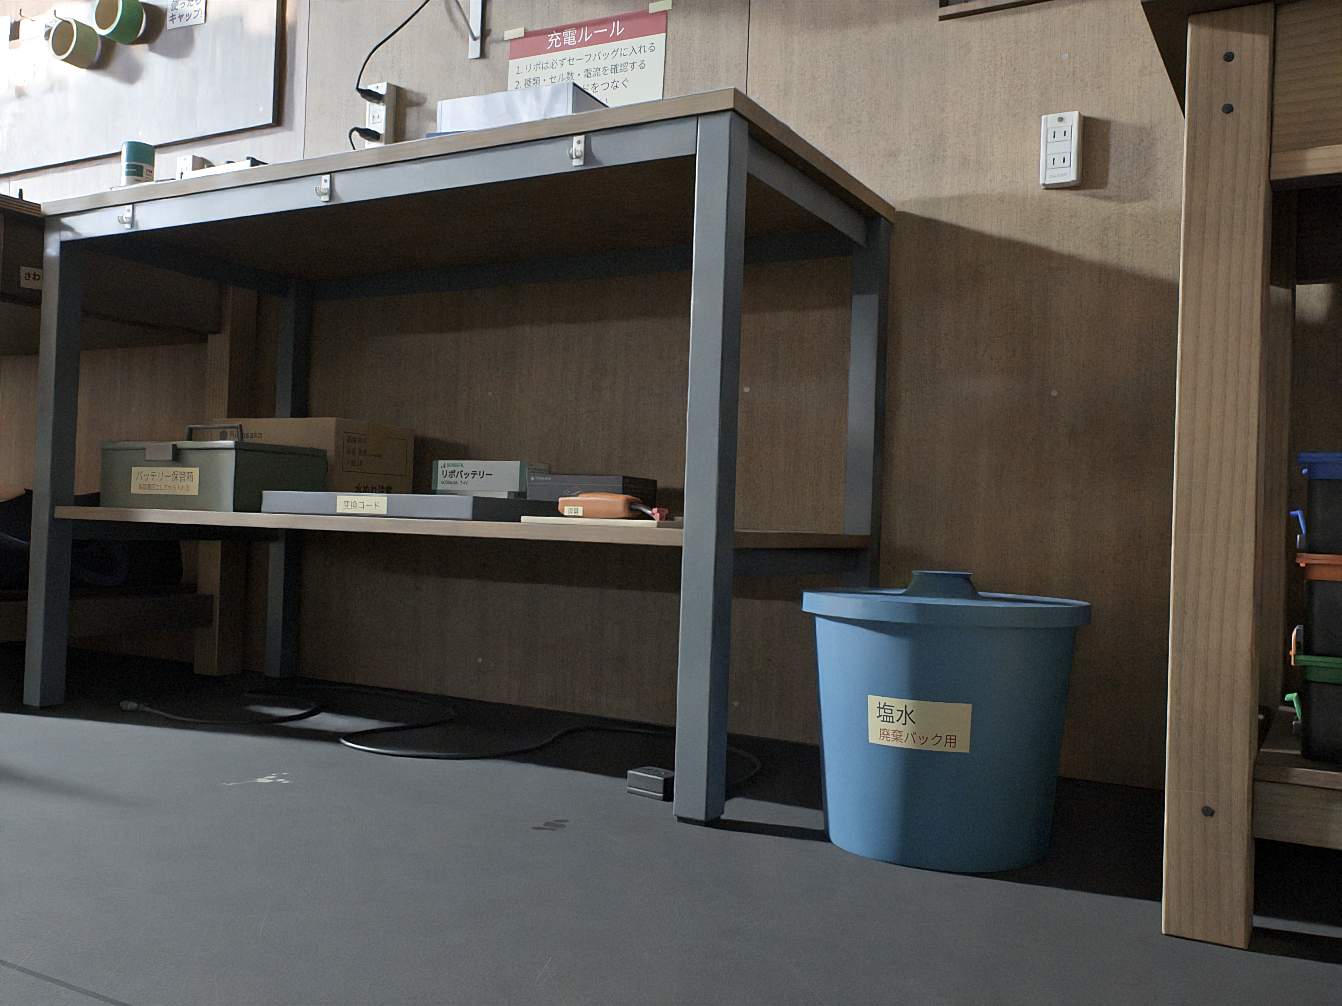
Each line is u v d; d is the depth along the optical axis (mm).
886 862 1098
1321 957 891
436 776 1396
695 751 1210
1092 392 1507
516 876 1016
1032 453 1541
